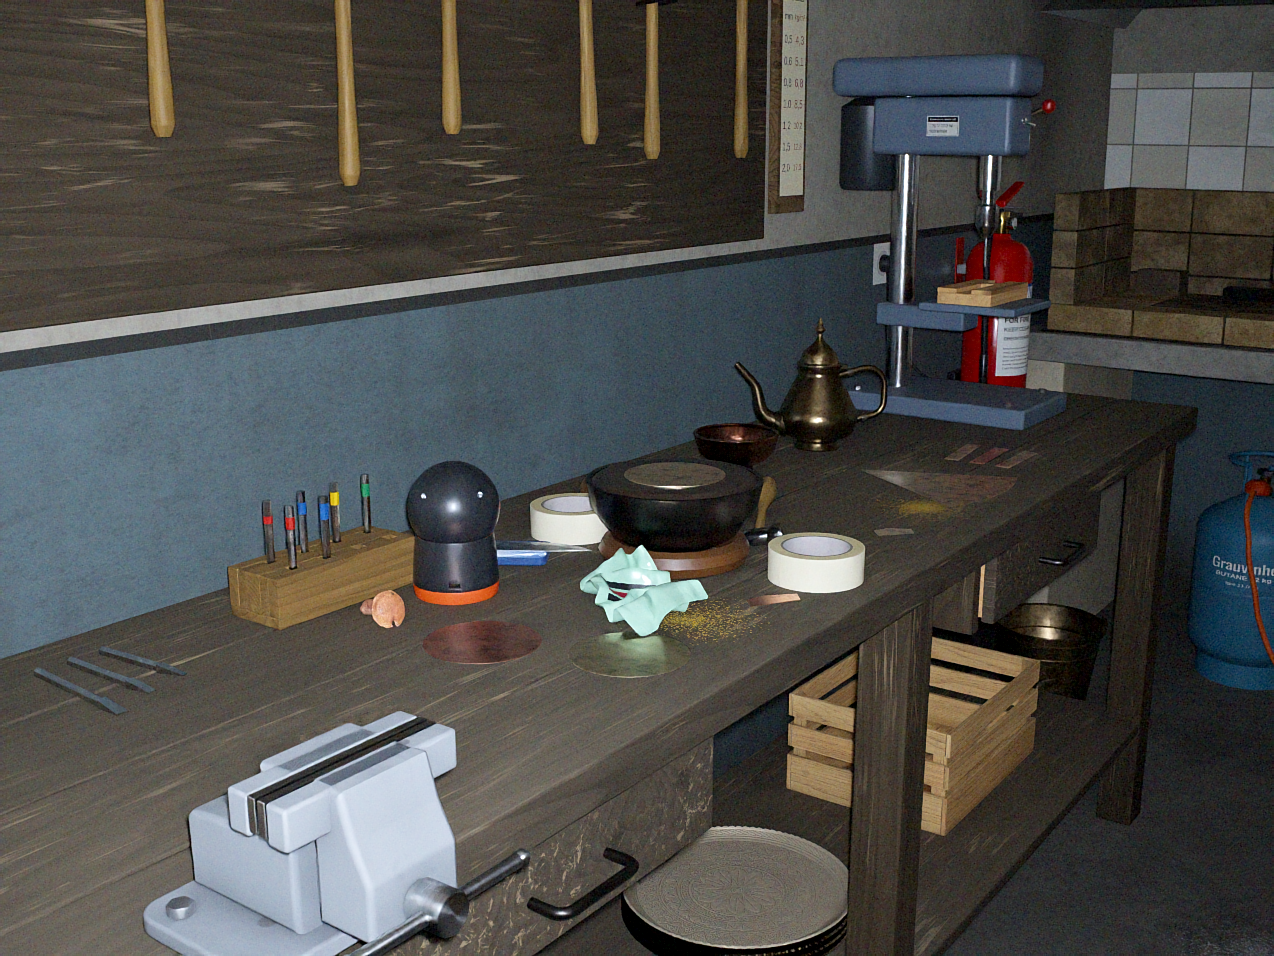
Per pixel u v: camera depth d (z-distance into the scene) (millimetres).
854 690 2580
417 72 1669
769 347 2481
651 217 2100
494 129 1793
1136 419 2469
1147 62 3716
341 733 886
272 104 1503
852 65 2468
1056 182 3543
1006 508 1886
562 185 1920
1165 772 2961
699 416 2326
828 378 2197
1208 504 3853
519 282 1908
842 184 2549
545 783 1093
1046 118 3426
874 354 2826
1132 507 2602
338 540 1547
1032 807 2351
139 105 1371
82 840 999
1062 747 2581
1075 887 2510
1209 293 3614
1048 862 2599
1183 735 3143
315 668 1327
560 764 1126
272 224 1527
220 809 896
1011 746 2463
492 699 1256
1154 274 3579
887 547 1711
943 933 1980
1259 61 3549
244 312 1540
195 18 1408
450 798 1068
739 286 2370
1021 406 2402
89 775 1103
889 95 2454
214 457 1534
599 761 1136
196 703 1245
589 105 1866
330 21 1551
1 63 1248
